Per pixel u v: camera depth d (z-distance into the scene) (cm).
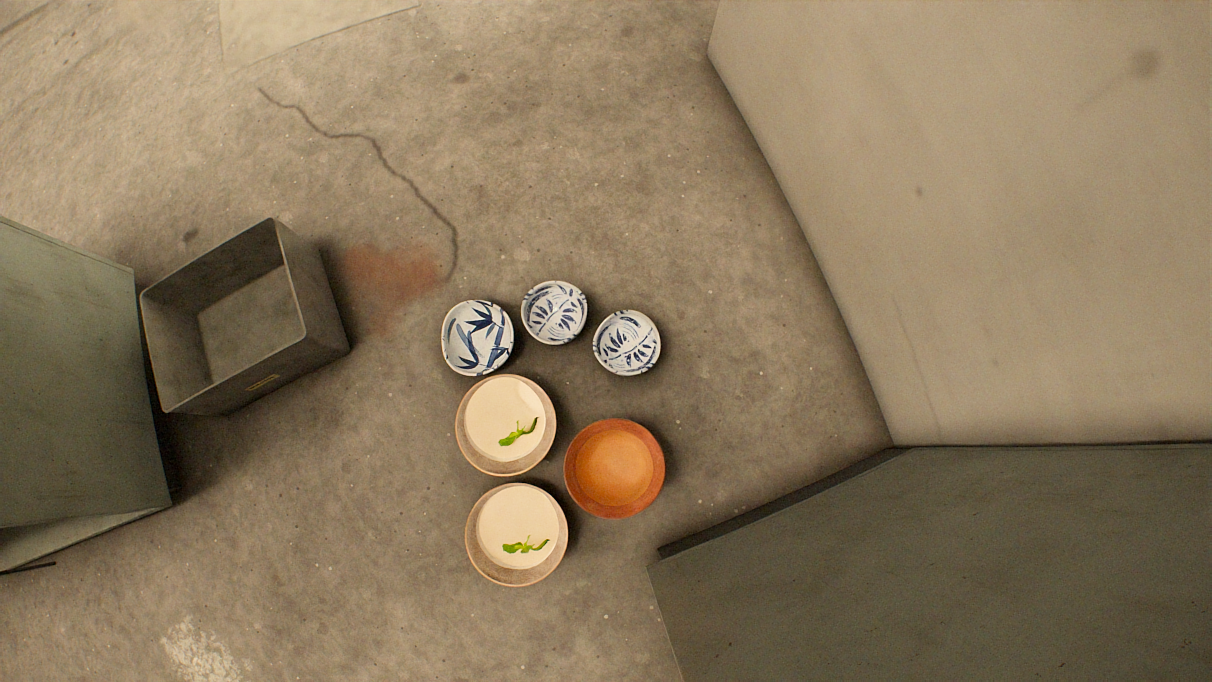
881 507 62.4
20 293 59.6
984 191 52.1
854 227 82.0
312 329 80.6
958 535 44.0
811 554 57.3
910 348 78.8
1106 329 41.9
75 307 71.7
